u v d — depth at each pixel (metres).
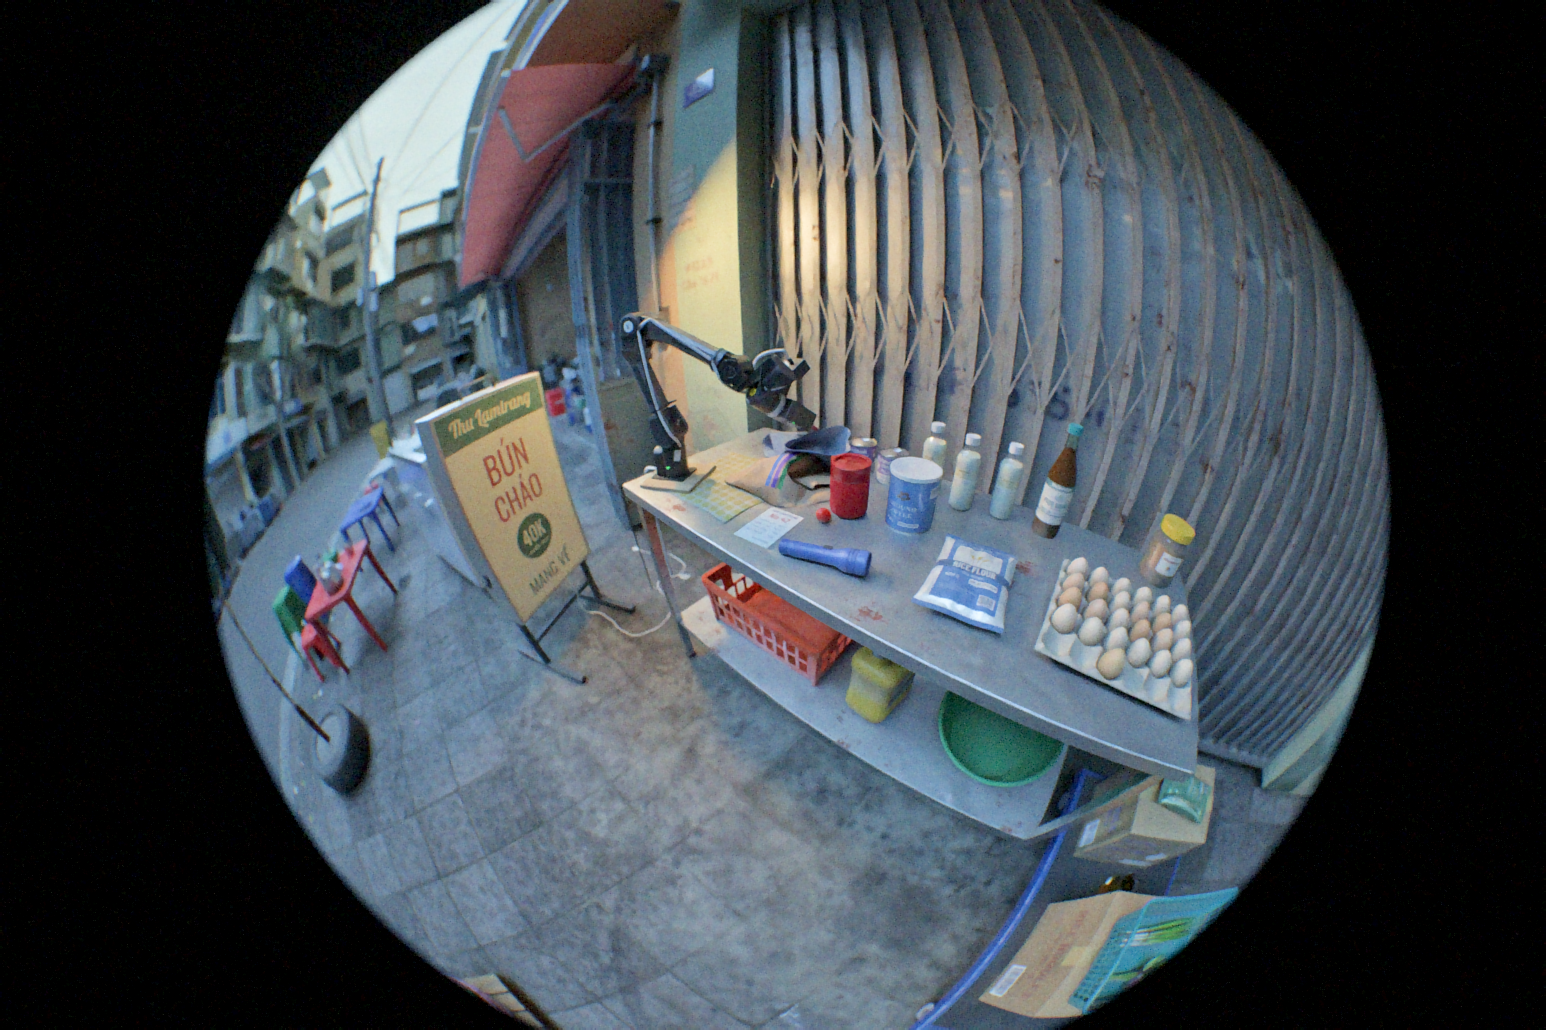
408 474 1.237
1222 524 0.493
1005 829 0.533
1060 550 0.640
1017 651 0.447
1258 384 0.318
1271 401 0.296
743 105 0.735
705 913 0.498
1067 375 0.720
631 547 1.928
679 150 0.955
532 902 0.367
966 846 0.640
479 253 2.553
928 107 0.523
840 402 1.206
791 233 1.013
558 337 5.323
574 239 1.225
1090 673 0.362
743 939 0.432
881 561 0.646
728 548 0.687
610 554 1.868
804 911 0.521
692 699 1.148
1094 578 0.502
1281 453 0.296
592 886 0.498
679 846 0.681
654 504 0.836
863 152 0.736
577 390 4.162
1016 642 0.462
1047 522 0.659
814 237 0.972
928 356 0.960
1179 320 0.443
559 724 0.983
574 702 1.076
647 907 0.483
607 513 2.249
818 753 0.977
